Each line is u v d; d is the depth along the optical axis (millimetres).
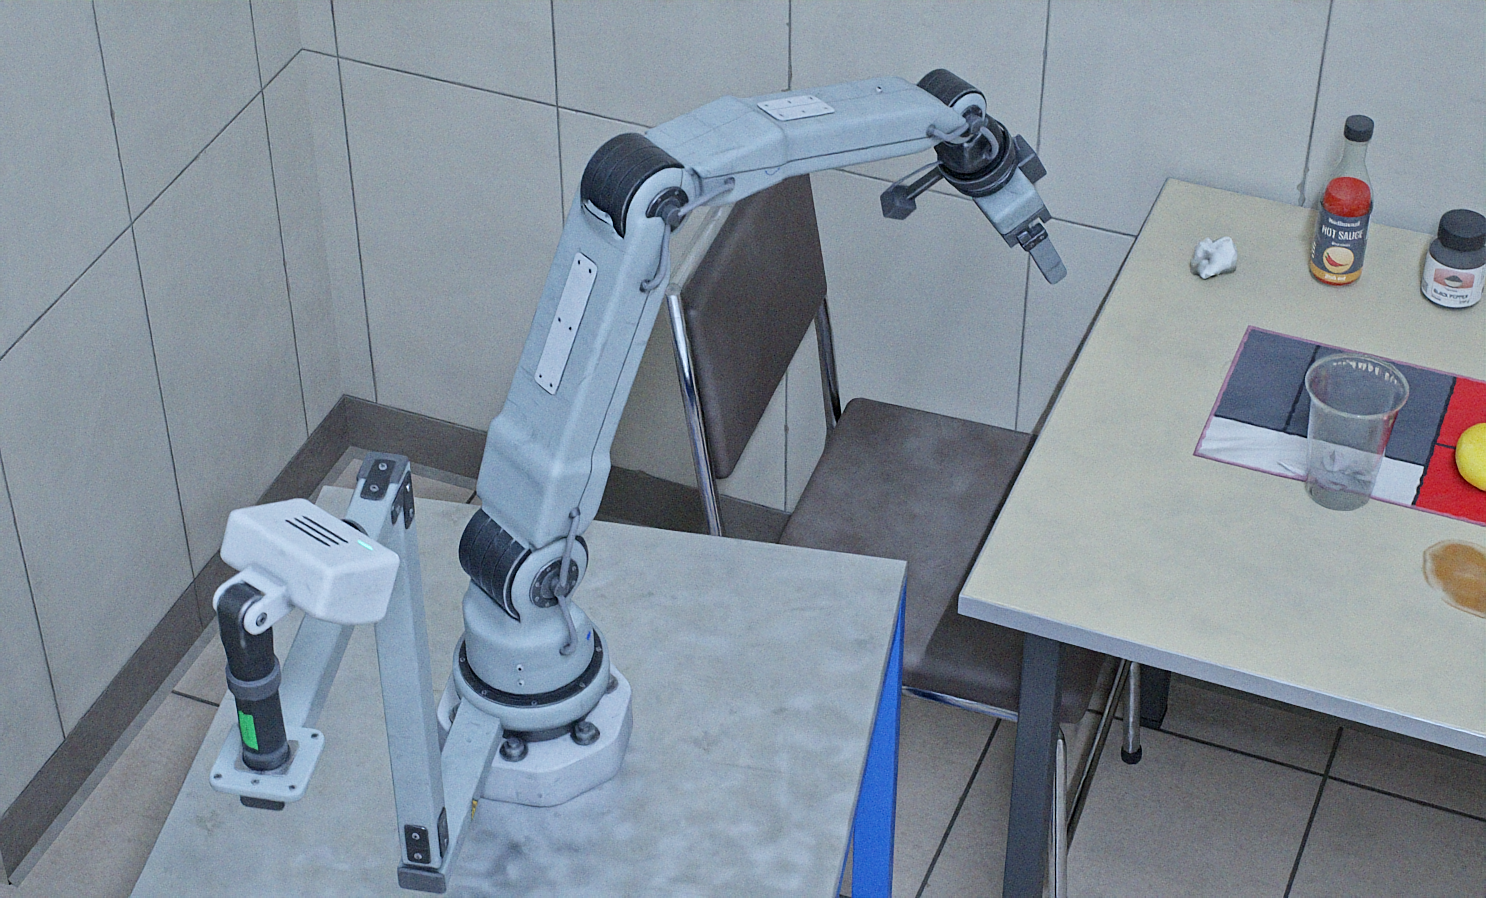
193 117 3247
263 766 1773
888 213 2498
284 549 1703
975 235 3232
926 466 3126
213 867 2382
